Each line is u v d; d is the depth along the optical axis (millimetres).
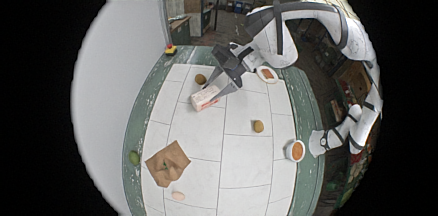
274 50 189
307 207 180
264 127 439
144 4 188
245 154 372
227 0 3713
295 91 591
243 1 4047
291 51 180
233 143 389
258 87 548
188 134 380
